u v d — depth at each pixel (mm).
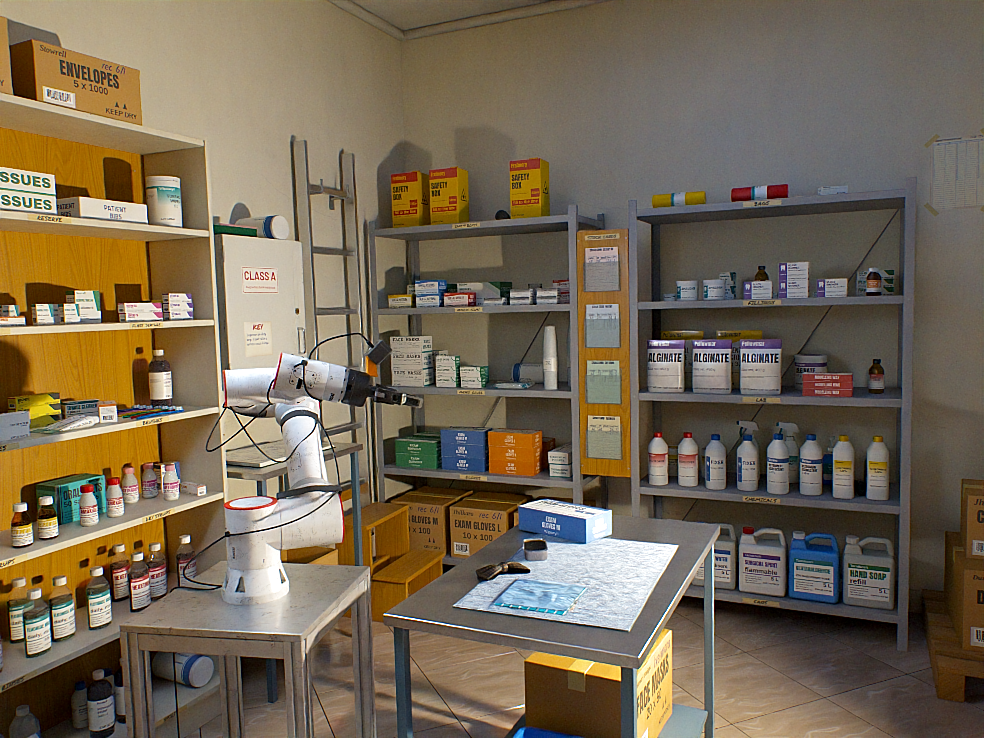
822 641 3222
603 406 3549
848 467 3192
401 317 4383
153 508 2543
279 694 2899
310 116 3640
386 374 4252
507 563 1897
